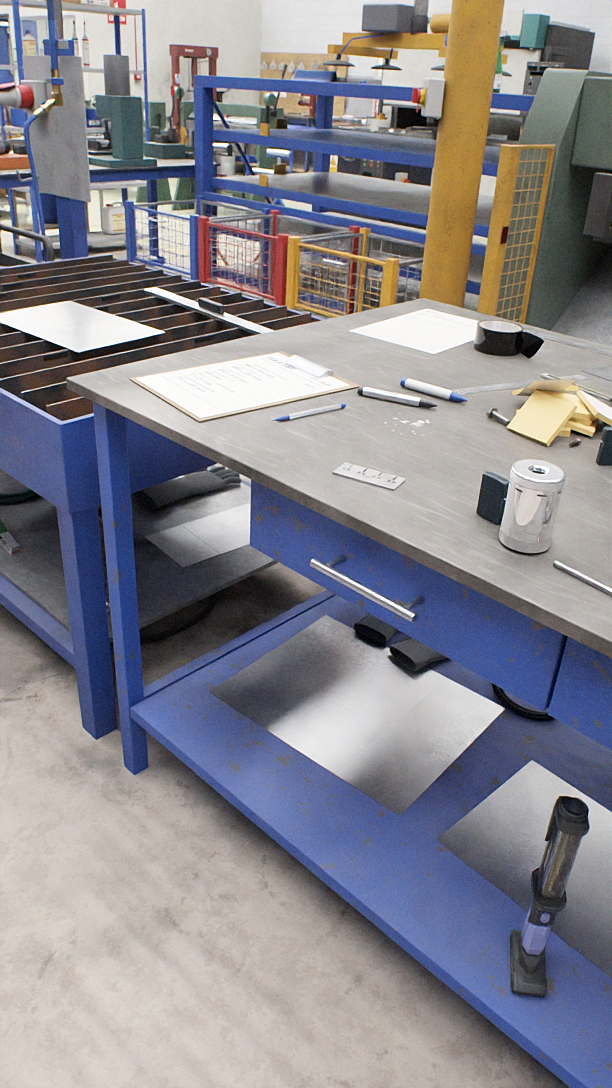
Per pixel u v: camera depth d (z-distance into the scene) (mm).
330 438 1197
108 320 2043
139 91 11191
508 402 1375
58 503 1591
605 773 1599
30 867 1573
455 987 1217
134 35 10819
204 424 1220
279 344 1598
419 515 1000
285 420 1250
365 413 1294
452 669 1862
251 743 1624
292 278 3780
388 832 1448
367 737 1654
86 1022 1318
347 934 1486
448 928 1286
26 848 1612
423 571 980
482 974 1219
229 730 1653
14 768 1794
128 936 1459
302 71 4421
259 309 2332
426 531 966
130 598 1581
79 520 1608
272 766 1573
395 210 3970
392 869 1379
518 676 929
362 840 1430
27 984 1368
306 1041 1312
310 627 1973
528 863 1400
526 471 902
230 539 2290
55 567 2121
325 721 1689
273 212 4401
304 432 1212
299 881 1581
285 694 1756
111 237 6744
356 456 1146
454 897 1336
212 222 4137
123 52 10804
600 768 1610
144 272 2561
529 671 915
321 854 1399
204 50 11182
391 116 10018
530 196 3157
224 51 11902
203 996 1369
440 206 3141
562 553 937
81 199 2823
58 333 1925
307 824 1454
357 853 1405
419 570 984
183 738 1626
